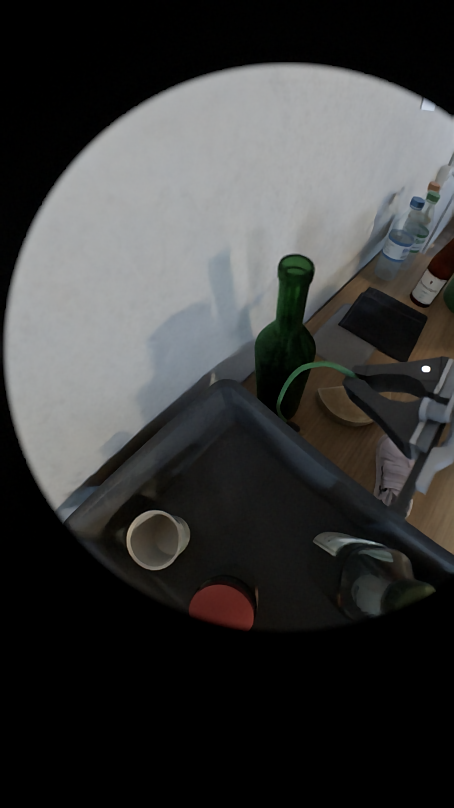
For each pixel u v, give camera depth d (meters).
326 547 0.248
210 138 0.155
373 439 0.422
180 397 0.325
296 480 0.373
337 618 0.269
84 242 0.133
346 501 0.303
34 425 0.163
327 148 0.260
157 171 0.143
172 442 0.302
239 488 0.360
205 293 0.249
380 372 0.224
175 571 0.289
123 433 0.267
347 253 0.522
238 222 0.228
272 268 0.322
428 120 0.435
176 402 0.324
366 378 0.231
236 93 0.145
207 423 0.351
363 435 0.425
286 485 0.368
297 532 0.333
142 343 0.219
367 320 0.564
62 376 0.168
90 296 0.155
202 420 0.335
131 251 0.162
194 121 0.139
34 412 0.159
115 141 0.111
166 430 0.288
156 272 0.189
